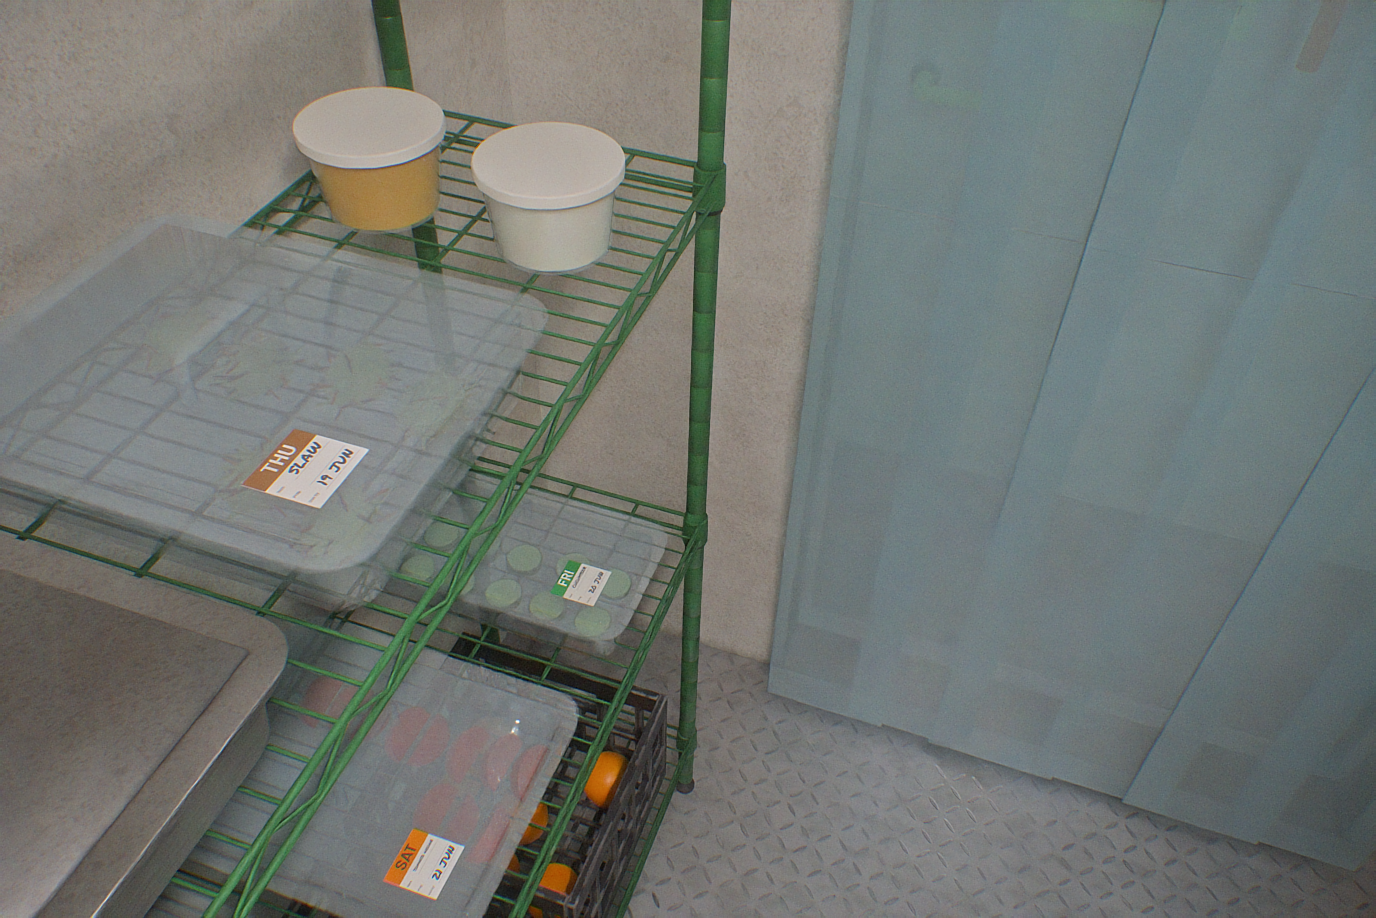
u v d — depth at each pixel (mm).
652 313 1533
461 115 1085
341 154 868
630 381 1633
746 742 1861
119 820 477
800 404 1552
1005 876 1706
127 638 541
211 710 517
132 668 529
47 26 737
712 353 1176
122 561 929
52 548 853
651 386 1625
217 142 911
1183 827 1775
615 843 1418
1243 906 1686
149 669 528
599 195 849
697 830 1745
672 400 1630
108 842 470
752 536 1767
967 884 1695
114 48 792
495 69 1327
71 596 558
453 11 1206
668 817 1759
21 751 496
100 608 554
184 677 526
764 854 1720
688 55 1265
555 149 884
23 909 446
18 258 759
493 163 865
